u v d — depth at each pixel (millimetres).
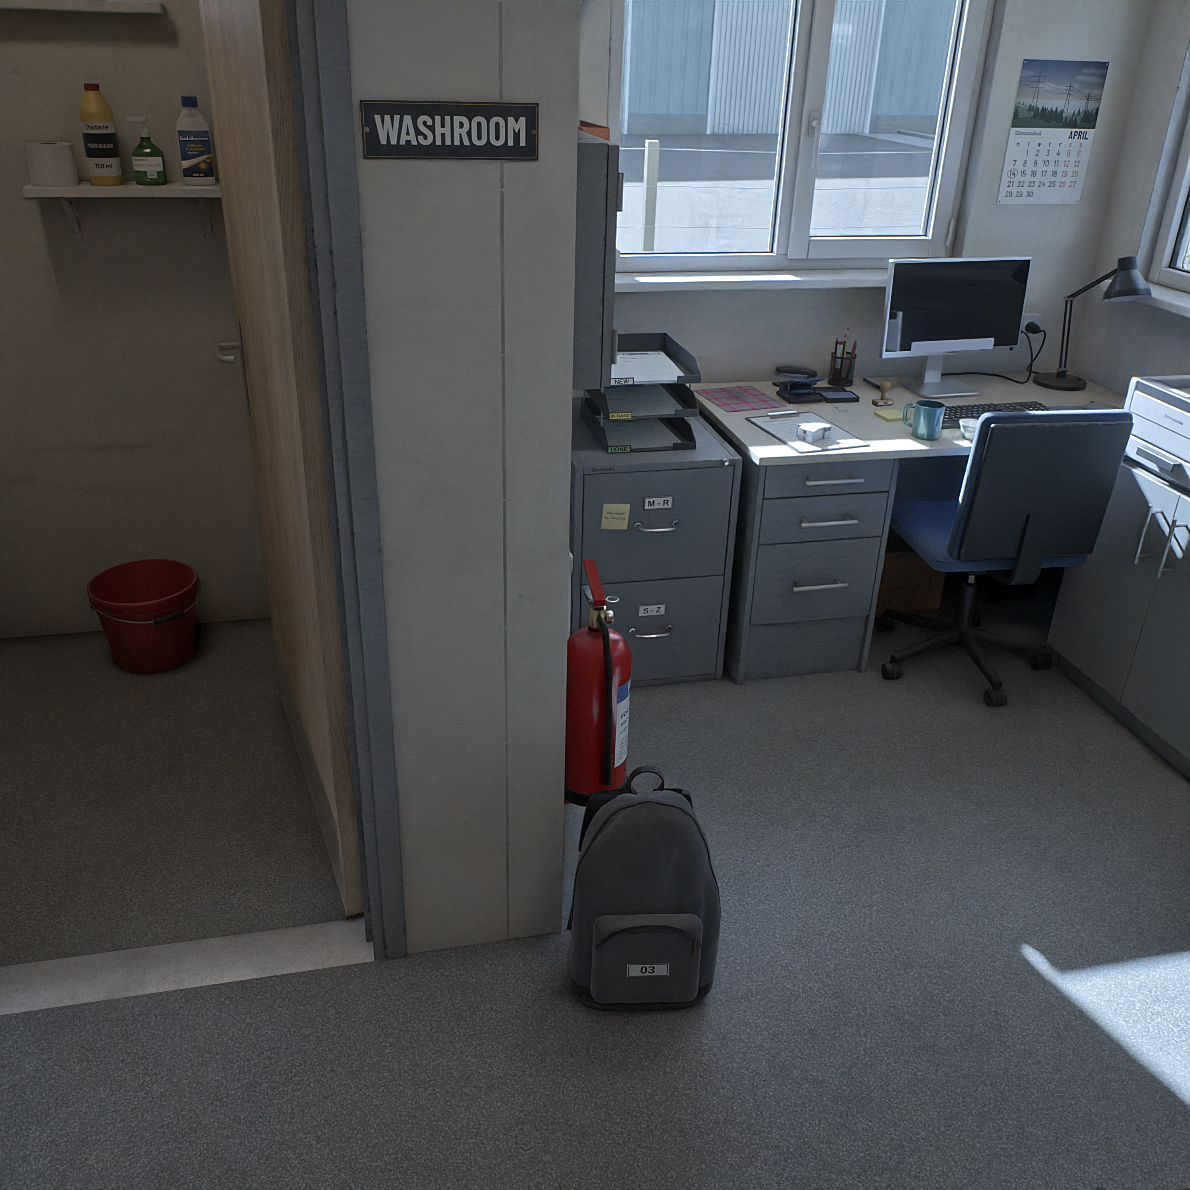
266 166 1773
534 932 2349
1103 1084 2055
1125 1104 2017
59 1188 1812
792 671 3343
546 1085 2017
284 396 2008
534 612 1999
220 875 2492
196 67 2852
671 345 3193
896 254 3550
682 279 3331
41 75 2784
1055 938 2390
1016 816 2768
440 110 1588
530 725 2108
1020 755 3009
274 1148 1888
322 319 1682
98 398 3164
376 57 1543
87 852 2548
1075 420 2845
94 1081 1997
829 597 3227
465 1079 2024
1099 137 3493
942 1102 2009
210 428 3273
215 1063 2039
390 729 2027
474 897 2268
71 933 2320
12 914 2364
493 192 1659
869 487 3089
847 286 3430
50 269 2986
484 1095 1994
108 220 2965
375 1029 2119
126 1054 2051
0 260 2949
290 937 2322
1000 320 3480
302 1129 1922
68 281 3010
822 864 2584
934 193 3513
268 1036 2097
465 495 1867
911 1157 1908
